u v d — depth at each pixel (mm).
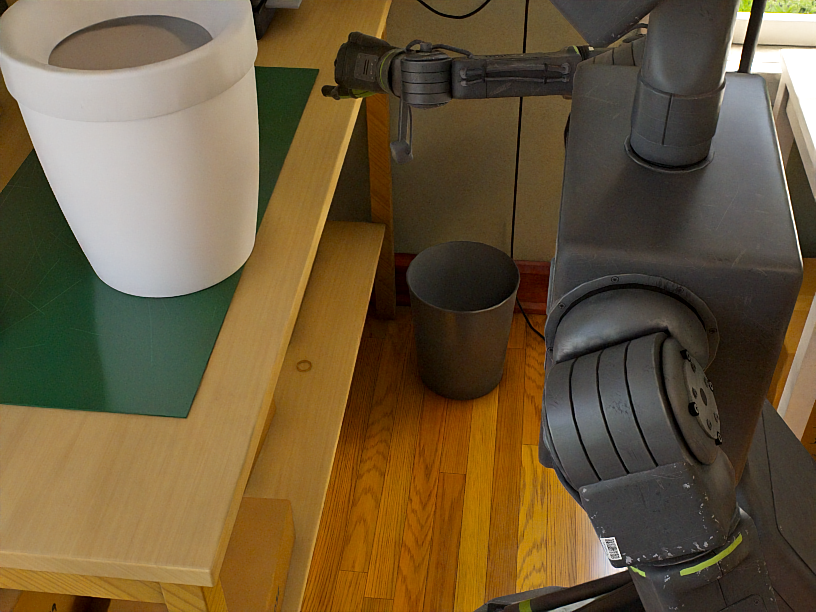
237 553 1500
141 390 1116
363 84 1375
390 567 1944
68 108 1027
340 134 1521
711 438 640
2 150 1505
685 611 661
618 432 627
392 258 2366
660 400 615
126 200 1110
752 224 707
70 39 1218
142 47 1269
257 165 1224
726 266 678
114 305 1227
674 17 697
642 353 637
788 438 1066
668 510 633
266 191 1406
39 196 1407
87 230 1168
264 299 1234
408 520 2027
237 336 1184
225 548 985
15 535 975
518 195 2307
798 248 691
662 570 658
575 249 693
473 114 2182
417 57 1250
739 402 754
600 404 636
